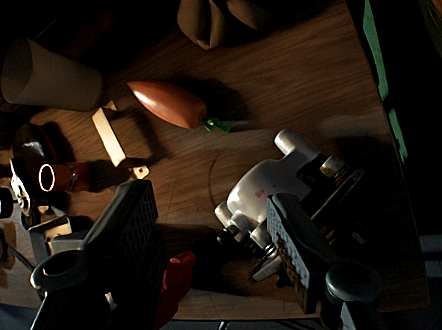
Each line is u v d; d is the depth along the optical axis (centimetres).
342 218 18.4
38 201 41.2
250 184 19.3
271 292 27.0
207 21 26.2
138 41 33.2
